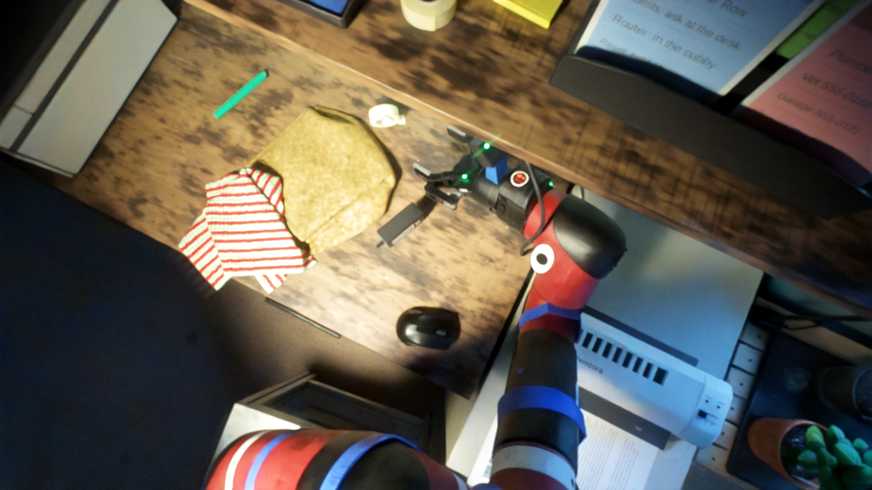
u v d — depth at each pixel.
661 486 0.775
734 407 0.890
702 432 0.721
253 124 0.861
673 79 0.331
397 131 0.857
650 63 0.329
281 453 0.444
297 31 0.387
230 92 0.871
